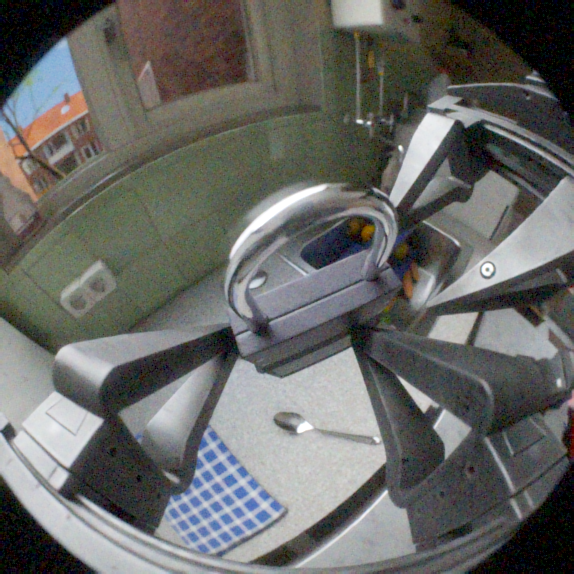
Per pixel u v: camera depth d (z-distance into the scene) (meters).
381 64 0.409
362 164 0.757
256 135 0.439
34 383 0.219
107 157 0.318
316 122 0.507
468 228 0.623
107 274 0.358
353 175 0.765
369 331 0.077
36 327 0.293
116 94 0.238
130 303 0.477
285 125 0.462
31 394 0.196
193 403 0.063
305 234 0.654
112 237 0.360
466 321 0.414
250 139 0.435
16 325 0.245
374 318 0.100
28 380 0.206
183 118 0.377
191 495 0.261
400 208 0.089
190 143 0.362
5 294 0.205
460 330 0.404
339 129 0.572
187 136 0.358
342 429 0.330
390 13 0.182
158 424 0.054
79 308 0.343
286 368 0.116
